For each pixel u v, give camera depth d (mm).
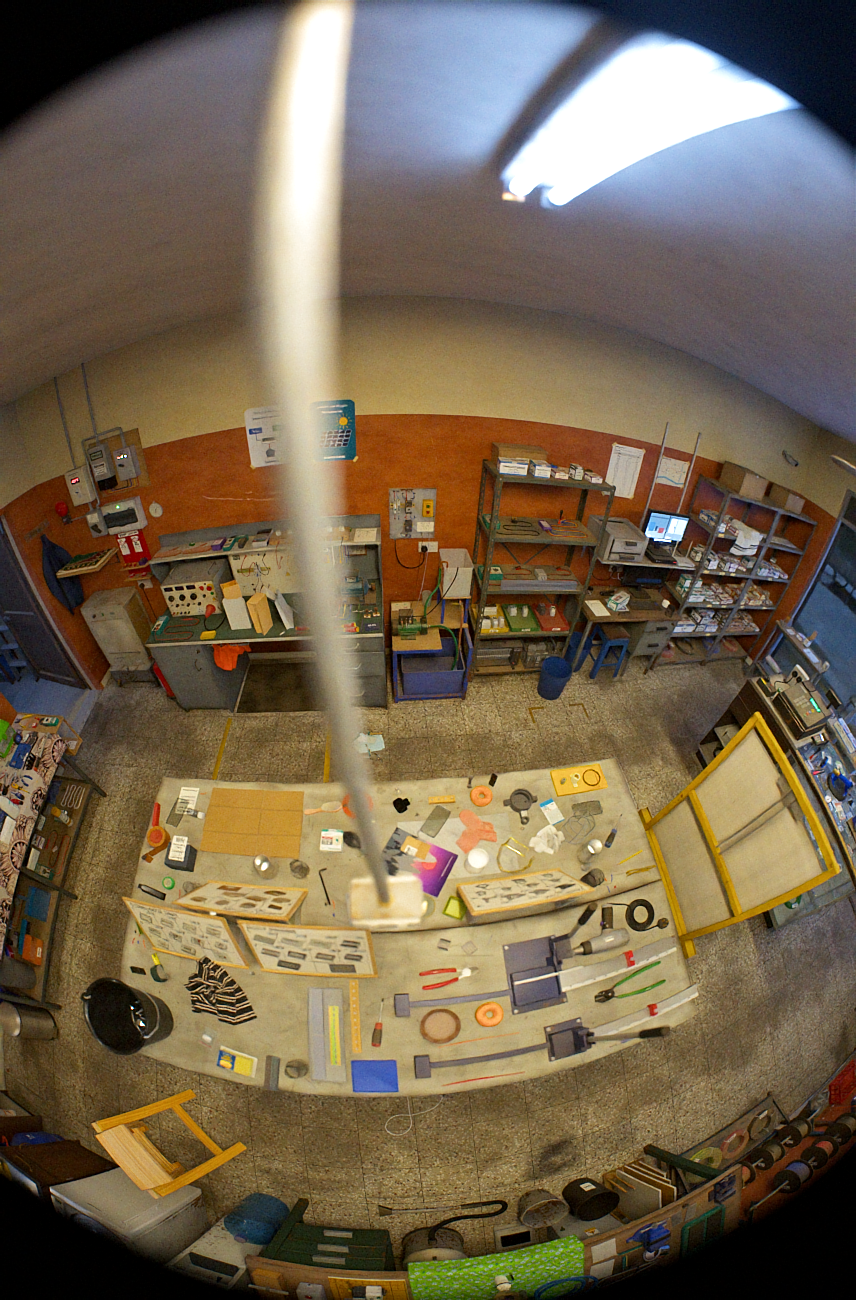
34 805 1449
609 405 2117
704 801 1310
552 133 144
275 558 2610
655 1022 808
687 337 1303
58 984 1070
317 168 57
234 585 2450
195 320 1490
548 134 148
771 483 2417
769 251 222
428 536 2753
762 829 946
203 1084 919
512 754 2771
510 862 1426
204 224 414
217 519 2513
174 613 2560
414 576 3021
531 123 142
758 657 3185
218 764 2610
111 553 2431
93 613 2579
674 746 2760
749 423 2059
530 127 150
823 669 2326
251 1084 663
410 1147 777
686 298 740
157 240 405
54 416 1645
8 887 1020
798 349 624
